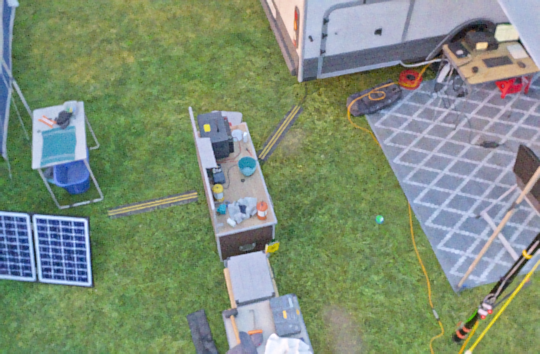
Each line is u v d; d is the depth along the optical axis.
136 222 4.871
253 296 3.762
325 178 5.218
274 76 6.119
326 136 5.555
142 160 5.358
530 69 5.161
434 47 5.586
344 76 6.119
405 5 5.036
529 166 4.004
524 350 4.180
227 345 4.205
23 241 4.401
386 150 5.423
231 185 4.250
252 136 5.539
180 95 5.928
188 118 5.705
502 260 4.661
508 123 5.662
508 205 5.016
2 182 5.182
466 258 4.671
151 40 6.515
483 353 4.165
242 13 6.849
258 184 4.256
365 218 4.933
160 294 4.460
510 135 5.555
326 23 4.958
